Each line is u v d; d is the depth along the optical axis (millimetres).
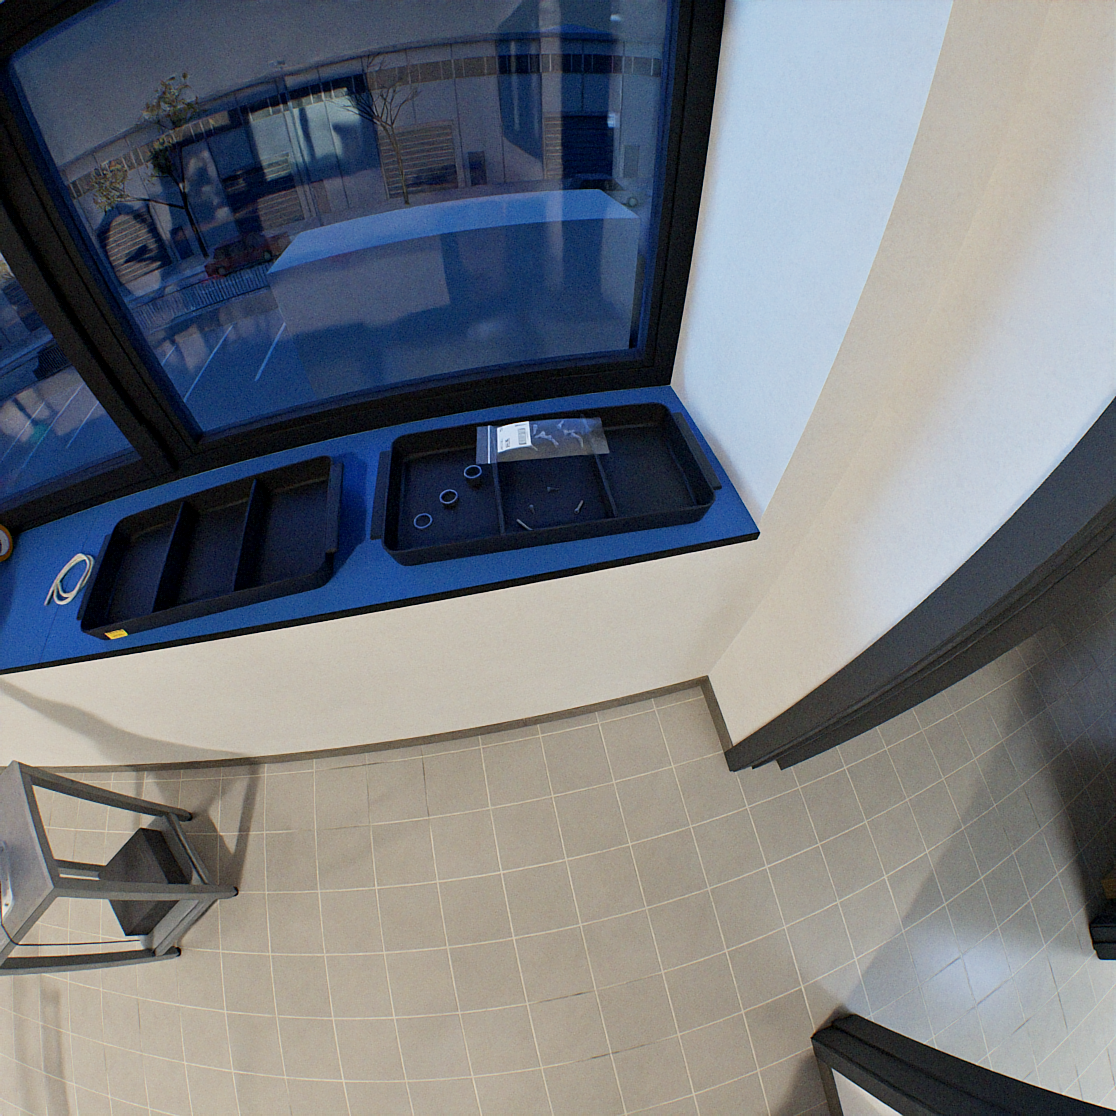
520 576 737
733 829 1277
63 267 464
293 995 950
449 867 1230
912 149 285
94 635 623
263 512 827
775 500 737
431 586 728
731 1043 885
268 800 1318
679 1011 960
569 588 823
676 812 1321
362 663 899
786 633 990
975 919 973
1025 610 507
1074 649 1517
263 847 1222
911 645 597
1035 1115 230
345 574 744
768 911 1115
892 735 1407
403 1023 937
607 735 1479
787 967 1004
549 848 1269
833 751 1397
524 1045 914
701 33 445
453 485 852
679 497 826
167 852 1032
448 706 1210
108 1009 776
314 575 686
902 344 496
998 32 170
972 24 172
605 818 1320
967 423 448
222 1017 864
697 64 488
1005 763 1276
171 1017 824
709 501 773
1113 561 359
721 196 627
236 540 787
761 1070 821
